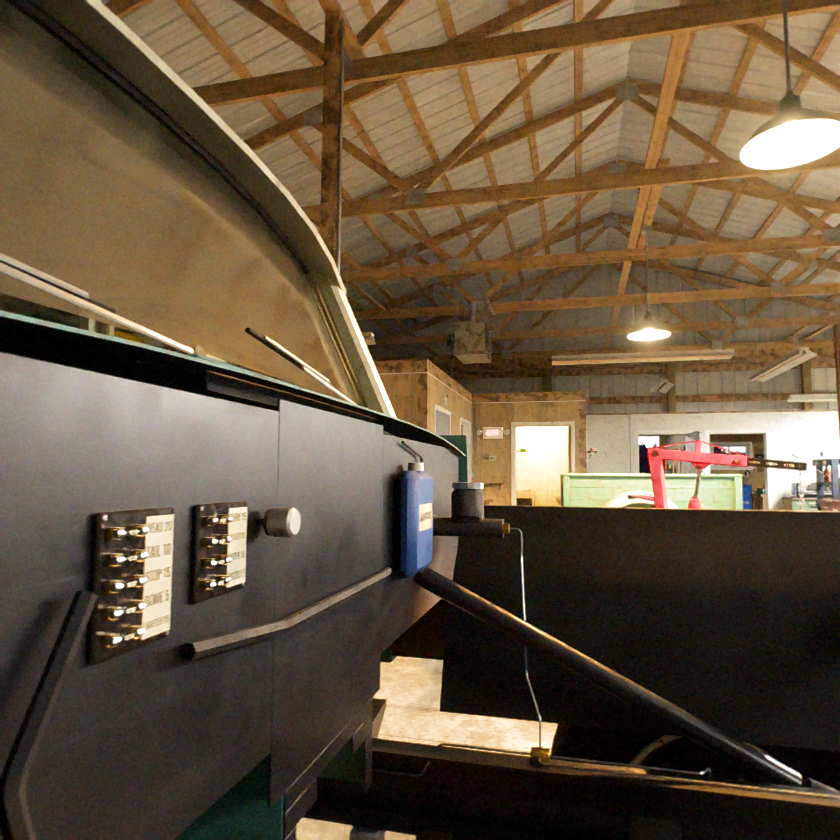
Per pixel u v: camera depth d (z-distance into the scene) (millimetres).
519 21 5614
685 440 13074
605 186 5288
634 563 1440
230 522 605
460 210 9156
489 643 1374
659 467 3980
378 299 11678
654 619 1334
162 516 506
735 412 11863
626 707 1259
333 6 3419
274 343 956
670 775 1139
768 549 1406
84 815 429
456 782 1244
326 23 3461
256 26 5053
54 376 410
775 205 8992
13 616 378
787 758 1348
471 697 1335
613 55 6818
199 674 563
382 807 1277
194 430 561
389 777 1279
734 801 1118
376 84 5910
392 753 1225
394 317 9704
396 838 2055
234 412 627
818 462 9549
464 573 1502
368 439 1029
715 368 12116
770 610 1300
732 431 11837
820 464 9471
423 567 1226
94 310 598
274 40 5243
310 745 792
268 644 689
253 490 662
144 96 1006
